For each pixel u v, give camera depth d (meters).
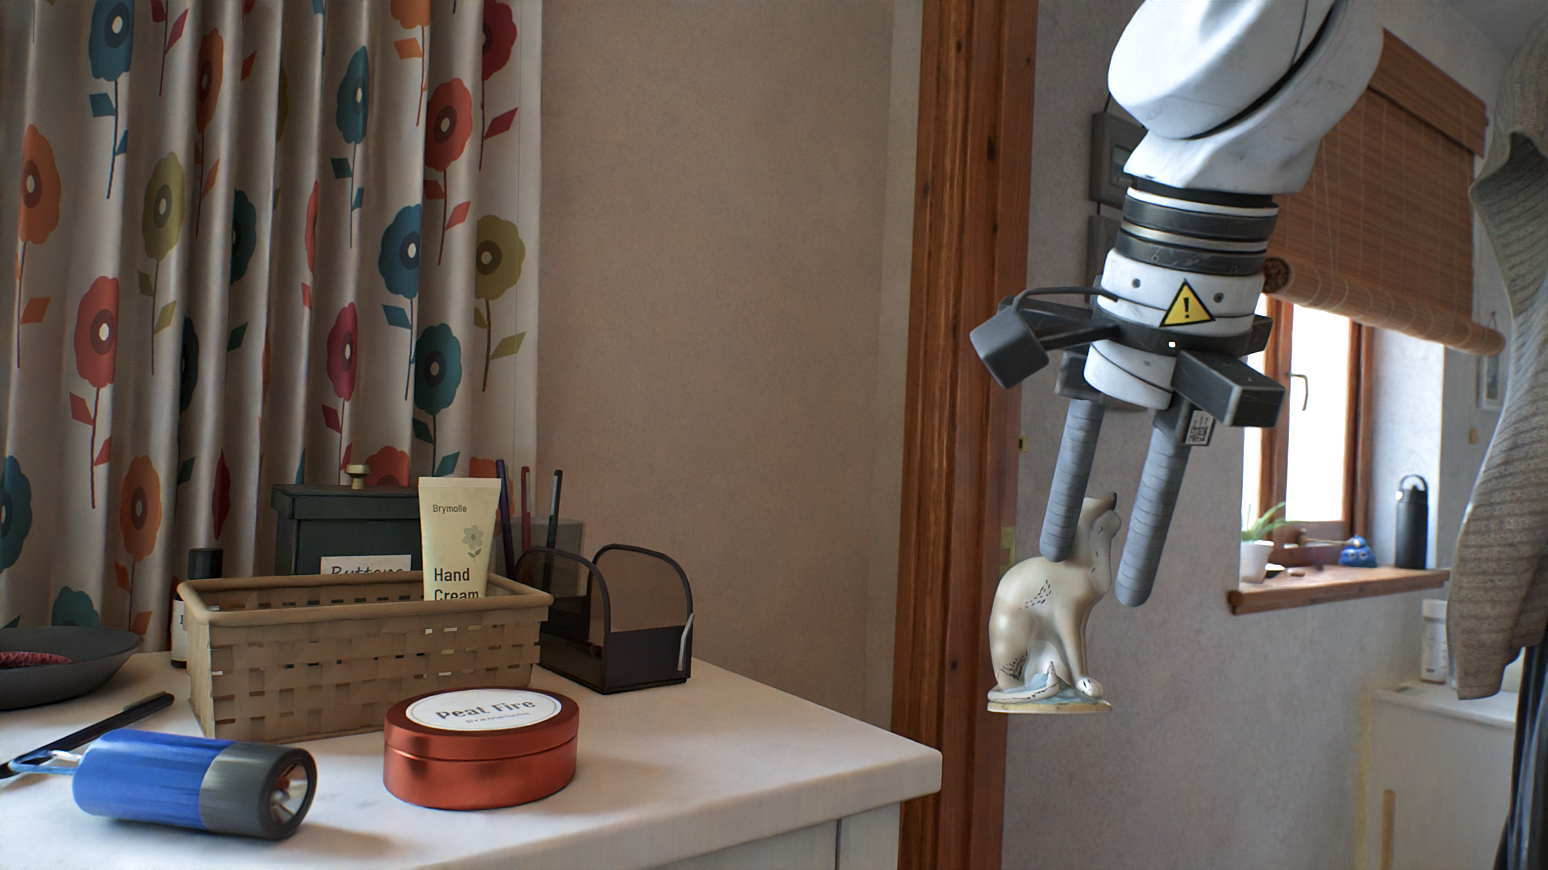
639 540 1.087
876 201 1.300
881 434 1.295
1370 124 2.177
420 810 0.433
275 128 0.759
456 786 0.432
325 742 0.521
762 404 1.189
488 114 0.923
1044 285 1.524
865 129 1.286
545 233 1.012
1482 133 2.568
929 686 1.186
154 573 0.713
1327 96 0.368
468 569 0.619
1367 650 2.299
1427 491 2.502
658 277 1.096
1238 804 1.932
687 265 1.120
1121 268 0.425
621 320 1.068
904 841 1.208
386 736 0.454
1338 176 2.075
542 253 1.010
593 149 1.044
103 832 0.395
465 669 0.572
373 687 0.540
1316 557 2.501
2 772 0.438
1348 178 2.105
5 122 0.712
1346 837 2.245
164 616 0.724
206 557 0.671
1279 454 2.368
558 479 0.863
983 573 1.205
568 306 1.029
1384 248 2.224
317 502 0.659
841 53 1.258
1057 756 1.566
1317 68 0.362
